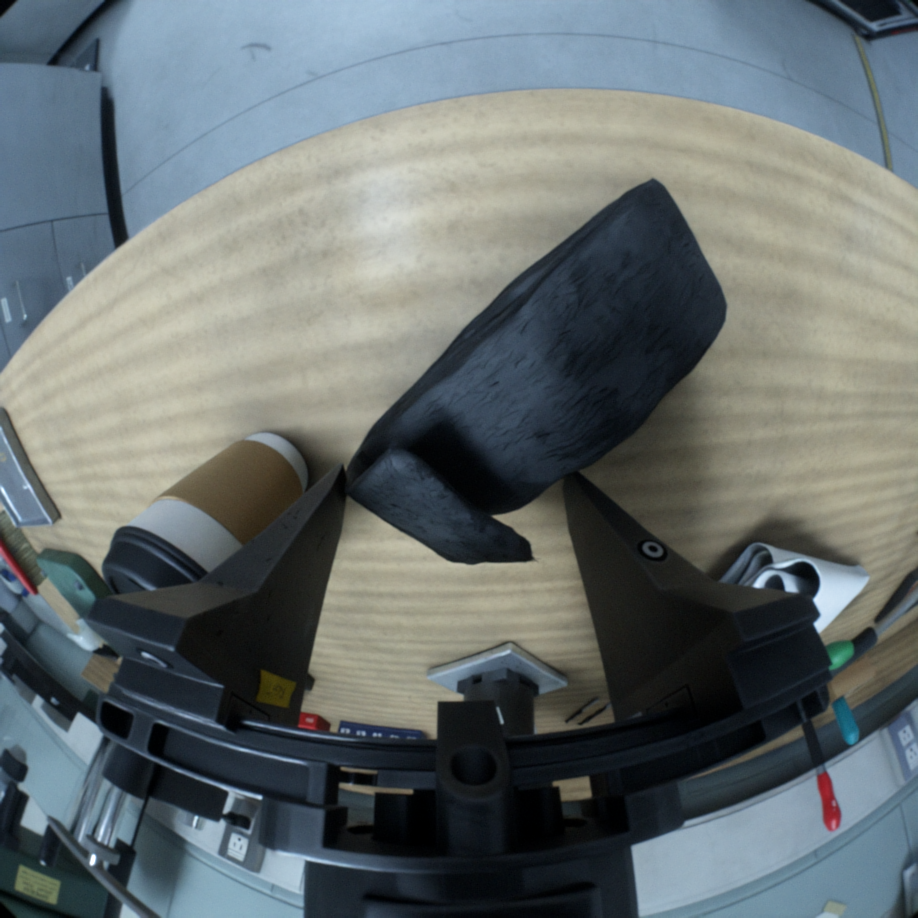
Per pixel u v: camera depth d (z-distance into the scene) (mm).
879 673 293
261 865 249
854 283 104
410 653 281
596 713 282
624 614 84
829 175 79
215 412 171
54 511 242
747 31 340
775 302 121
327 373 157
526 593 227
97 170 559
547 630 250
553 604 233
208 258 128
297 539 83
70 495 229
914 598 166
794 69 365
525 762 52
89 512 237
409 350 150
